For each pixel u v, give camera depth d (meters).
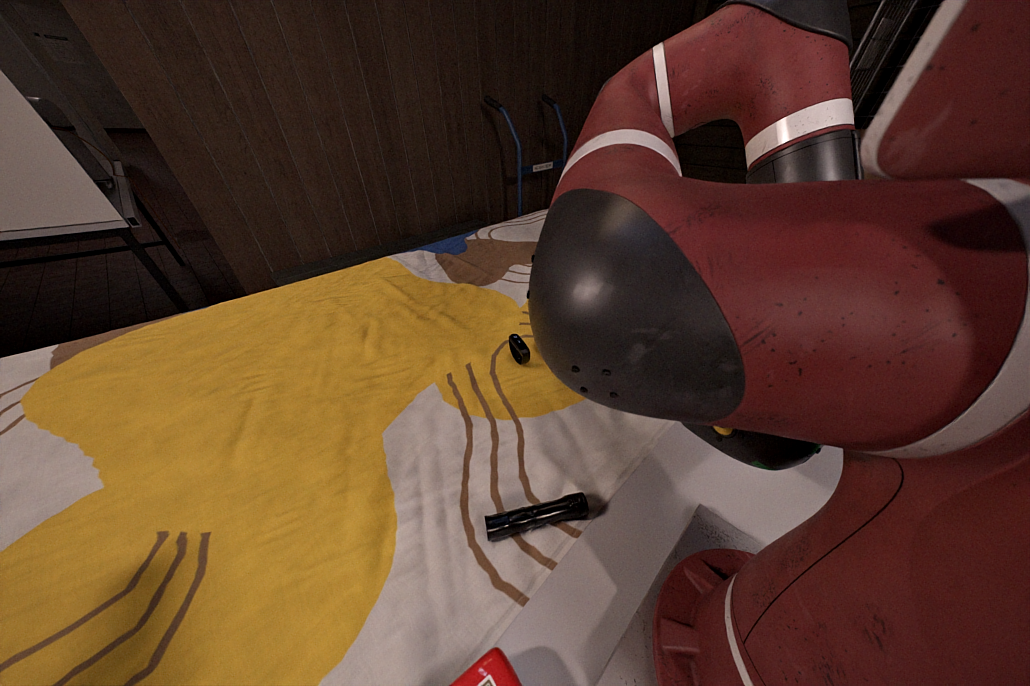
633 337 0.148
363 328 0.773
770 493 0.456
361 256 1.629
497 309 0.838
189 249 3.235
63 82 5.461
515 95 1.995
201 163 1.261
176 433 0.543
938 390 0.131
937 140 0.096
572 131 2.423
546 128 2.251
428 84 1.653
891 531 0.176
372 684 0.316
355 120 1.511
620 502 0.445
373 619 0.351
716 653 0.276
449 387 0.617
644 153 0.234
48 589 0.388
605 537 0.411
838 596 0.189
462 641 0.337
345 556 0.397
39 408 0.591
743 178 3.005
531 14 1.870
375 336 0.748
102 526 0.436
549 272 0.177
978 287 0.124
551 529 0.417
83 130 2.421
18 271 2.810
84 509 0.453
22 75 2.237
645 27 2.500
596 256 0.157
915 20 2.175
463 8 1.631
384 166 1.671
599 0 2.135
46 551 0.418
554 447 0.512
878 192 0.145
